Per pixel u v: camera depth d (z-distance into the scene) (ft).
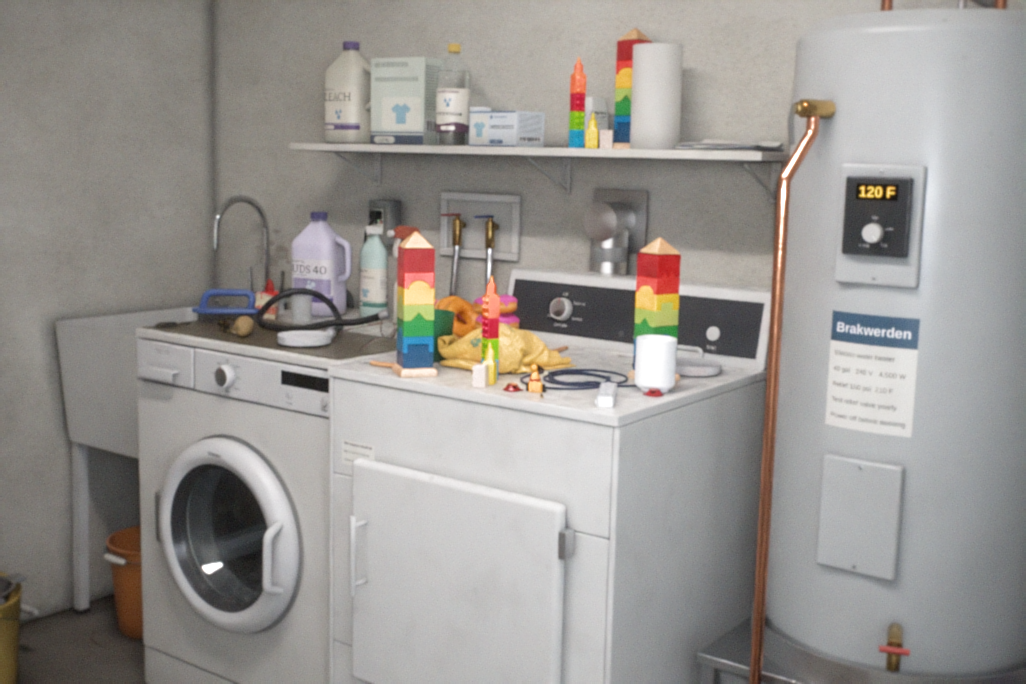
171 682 9.496
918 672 6.630
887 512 6.514
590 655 6.799
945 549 6.511
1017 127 6.182
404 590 7.463
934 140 6.215
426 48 10.386
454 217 10.388
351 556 7.508
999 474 6.482
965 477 6.449
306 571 8.394
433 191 10.514
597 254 9.202
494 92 10.003
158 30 11.493
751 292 8.153
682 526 7.284
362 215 11.052
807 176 6.779
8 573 10.813
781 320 6.585
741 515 7.990
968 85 6.139
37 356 10.816
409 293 7.415
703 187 8.950
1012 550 6.607
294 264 10.172
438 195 10.485
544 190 9.810
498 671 7.076
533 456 6.887
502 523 6.934
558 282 9.071
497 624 7.041
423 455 7.394
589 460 6.657
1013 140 6.188
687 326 8.377
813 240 6.742
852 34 6.405
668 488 7.077
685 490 7.264
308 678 8.505
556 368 7.895
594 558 6.709
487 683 7.137
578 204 9.628
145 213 11.600
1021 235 6.287
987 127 6.164
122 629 10.785
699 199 8.980
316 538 8.295
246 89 11.798
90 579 11.539
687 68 8.921
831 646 6.832
